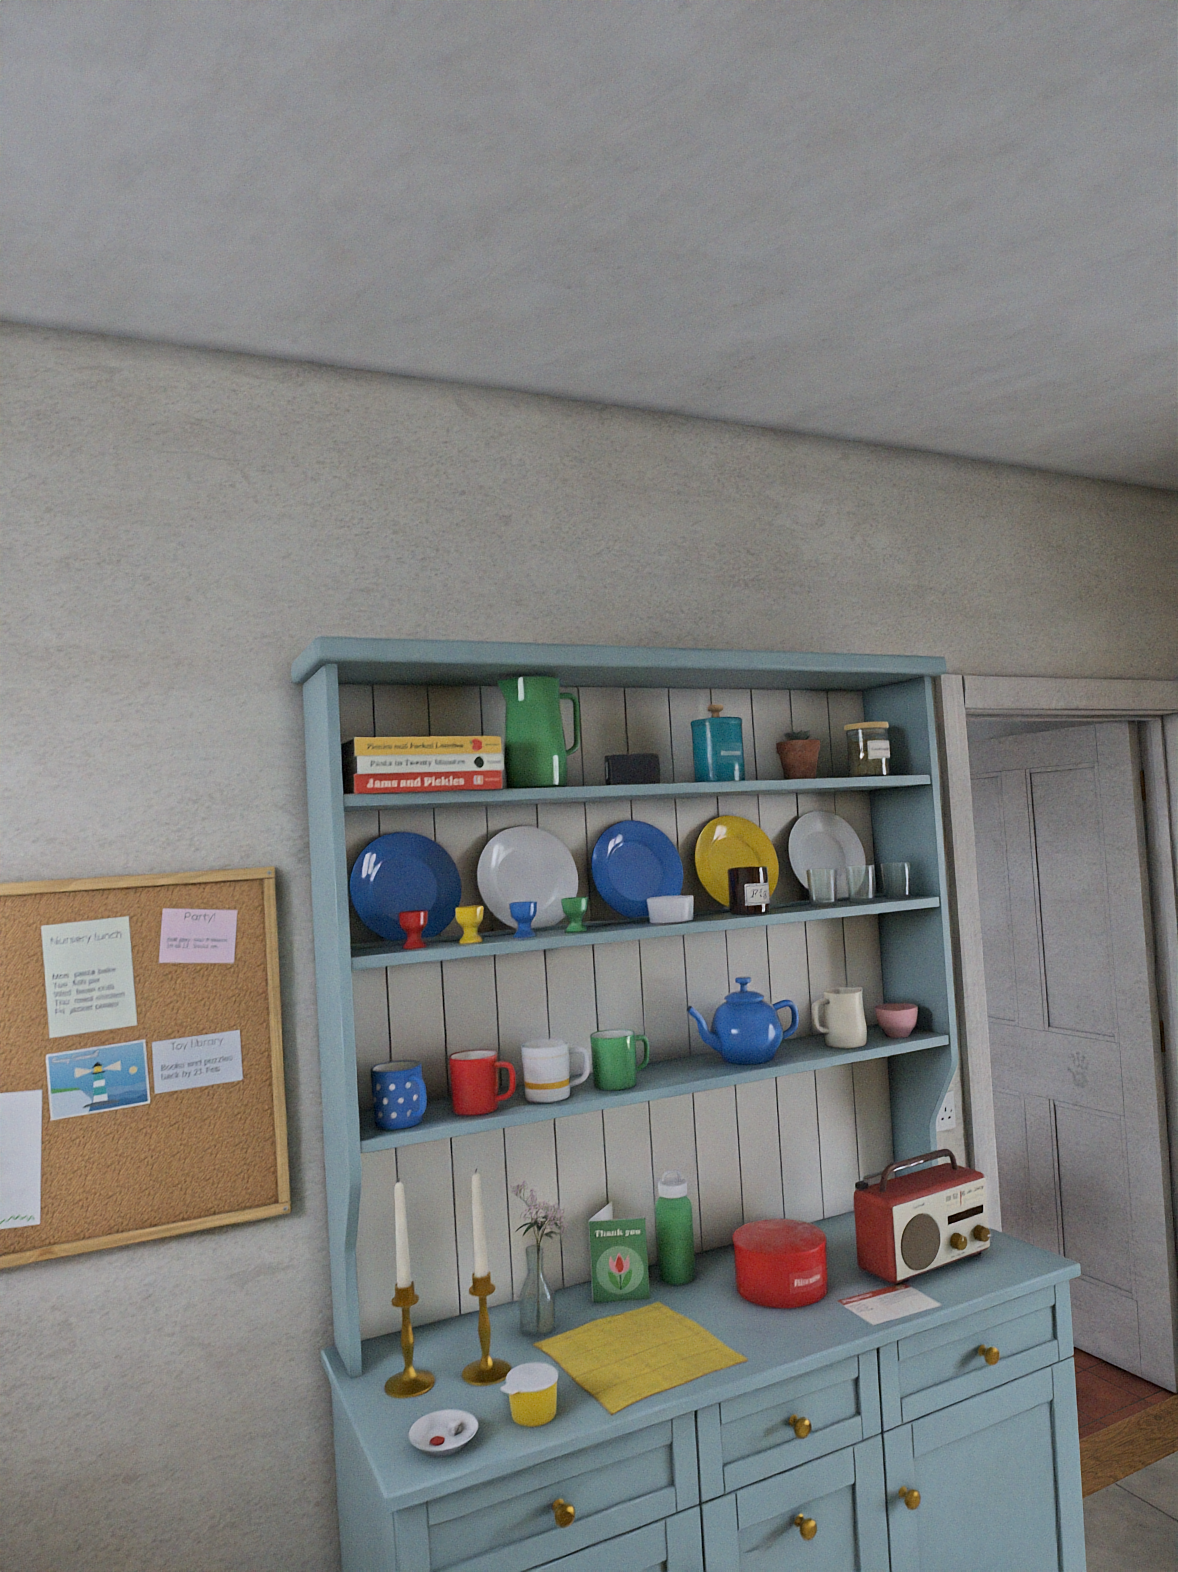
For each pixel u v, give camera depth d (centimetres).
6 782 162.6
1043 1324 188.2
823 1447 164.8
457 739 170.4
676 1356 165.7
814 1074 222.2
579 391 207.7
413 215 145.9
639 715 209.0
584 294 170.3
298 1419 175.0
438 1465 139.6
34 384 168.0
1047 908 329.8
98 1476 161.3
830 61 120.2
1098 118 132.4
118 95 118.7
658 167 138.3
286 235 148.7
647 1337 172.6
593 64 118.7
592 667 181.5
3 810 162.2
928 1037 212.2
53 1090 161.4
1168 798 295.4
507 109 125.4
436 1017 186.7
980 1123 243.3
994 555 260.9
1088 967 316.9
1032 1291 184.6
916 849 220.6
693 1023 209.7
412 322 176.1
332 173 135.5
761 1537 159.5
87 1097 163.4
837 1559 165.4
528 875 194.3
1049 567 269.4
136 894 168.7
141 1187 166.0
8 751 163.0
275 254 153.3
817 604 235.1
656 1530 151.1
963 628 254.4
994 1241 203.0
